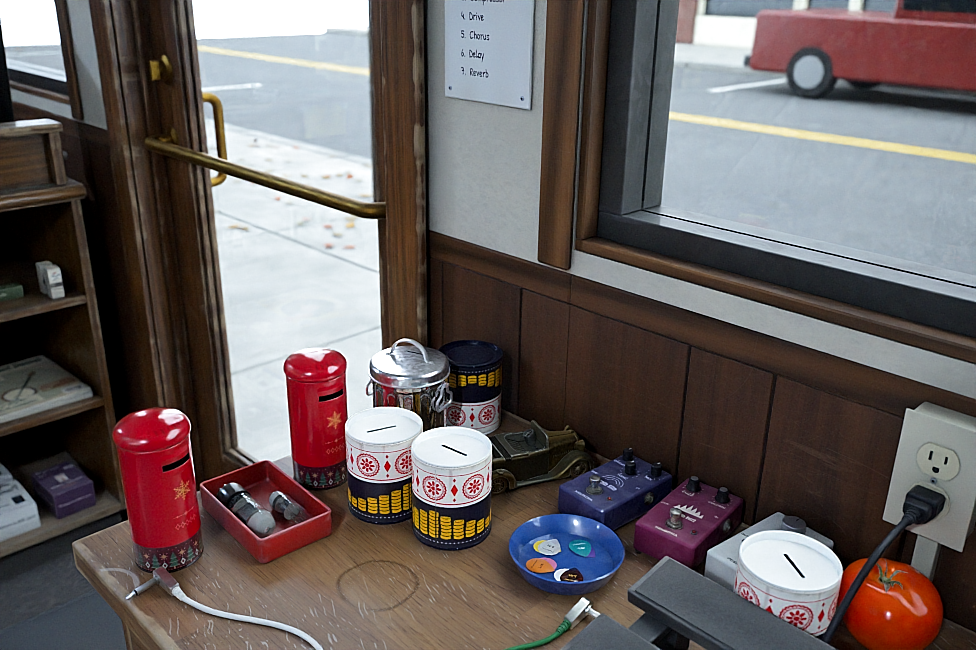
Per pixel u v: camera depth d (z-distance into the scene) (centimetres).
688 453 101.0
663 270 97.1
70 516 216.1
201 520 96.2
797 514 92.7
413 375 103.2
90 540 92.6
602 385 107.9
